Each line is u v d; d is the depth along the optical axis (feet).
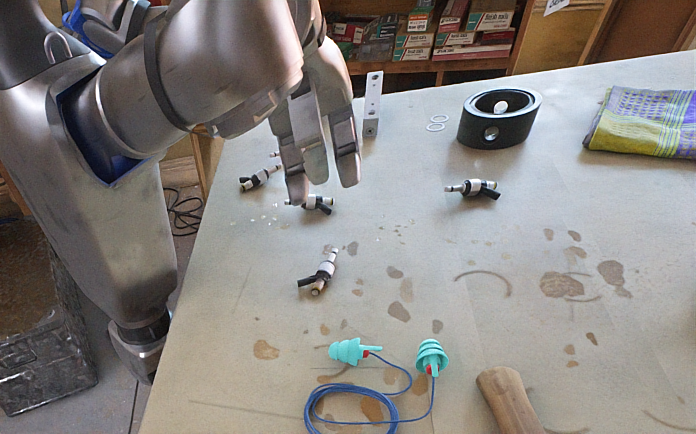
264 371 1.650
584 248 1.712
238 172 2.543
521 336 1.529
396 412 1.406
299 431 1.473
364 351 1.527
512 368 1.462
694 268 1.560
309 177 1.514
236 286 1.963
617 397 1.336
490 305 1.634
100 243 1.631
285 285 1.907
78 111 1.164
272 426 1.503
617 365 1.398
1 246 5.987
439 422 1.397
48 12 6.477
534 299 1.612
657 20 5.016
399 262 1.858
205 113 0.841
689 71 2.288
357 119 2.648
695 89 2.186
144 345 2.312
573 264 1.675
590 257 1.679
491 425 1.359
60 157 1.371
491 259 1.770
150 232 1.731
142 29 1.744
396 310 1.704
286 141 1.644
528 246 1.774
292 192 1.614
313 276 1.860
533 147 2.156
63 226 1.615
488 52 4.381
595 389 1.364
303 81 1.359
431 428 1.390
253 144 2.707
